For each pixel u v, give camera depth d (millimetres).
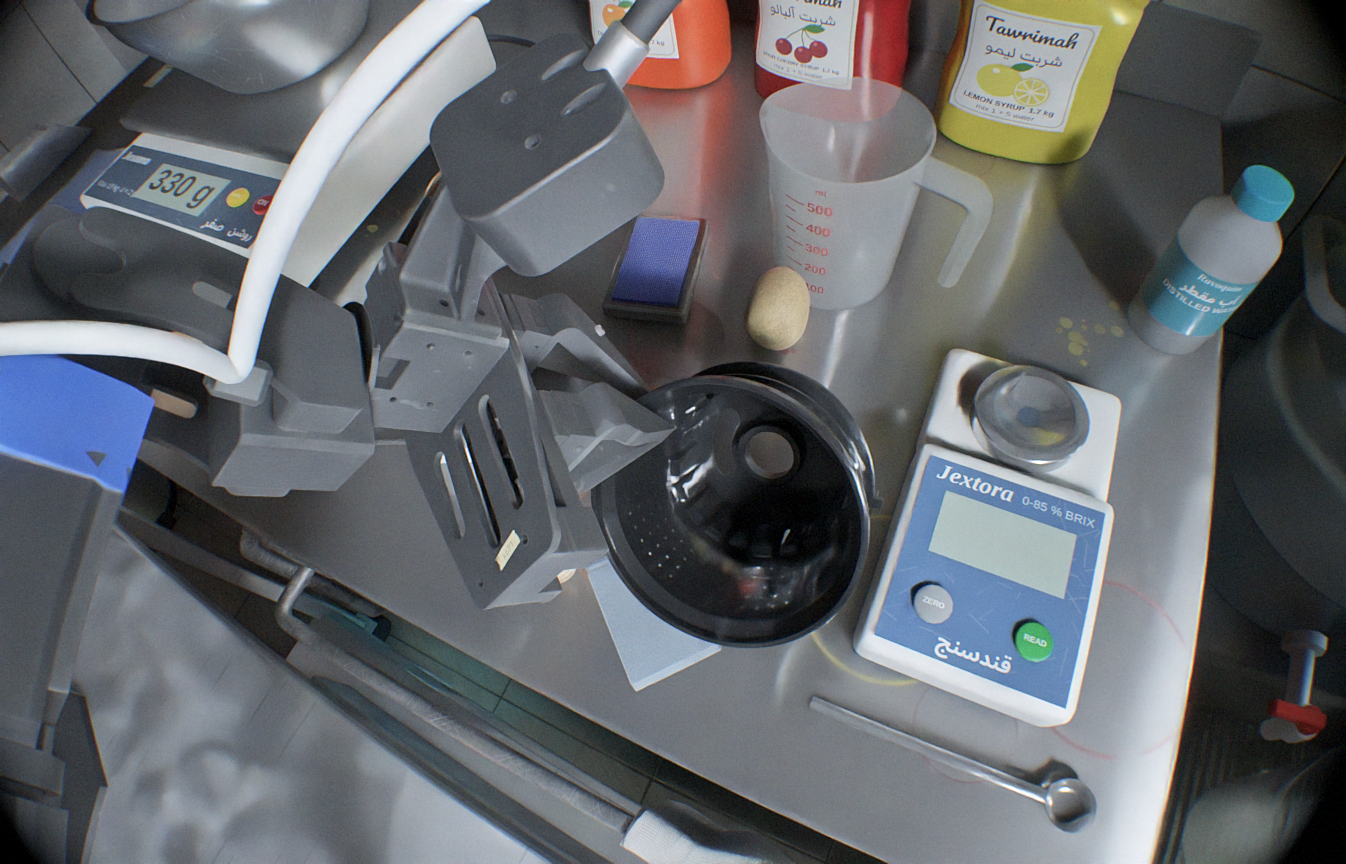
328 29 487
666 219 489
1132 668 315
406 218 553
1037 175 485
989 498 330
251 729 467
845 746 319
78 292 125
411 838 419
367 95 89
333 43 505
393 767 444
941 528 326
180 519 1449
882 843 296
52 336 93
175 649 506
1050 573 307
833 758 317
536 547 180
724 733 330
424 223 167
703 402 330
